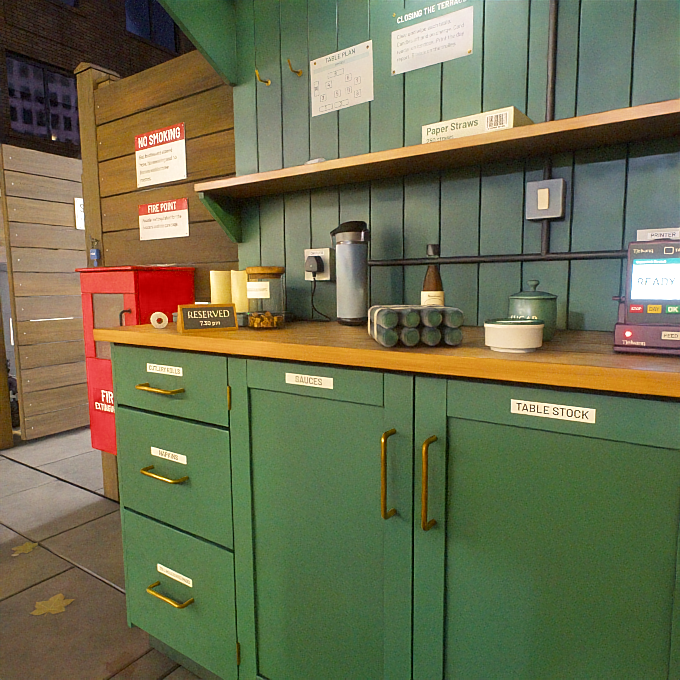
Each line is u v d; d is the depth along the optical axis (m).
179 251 1.977
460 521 0.816
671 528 0.651
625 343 0.742
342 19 1.361
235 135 1.619
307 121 1.458
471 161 1.165
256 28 1.528
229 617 1.153
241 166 1.618
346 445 0.929
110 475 2.411
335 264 1.432
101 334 1.273
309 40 1.426
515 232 1.164
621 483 0.679
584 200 1.078
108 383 1.884
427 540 0.845
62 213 3.321
